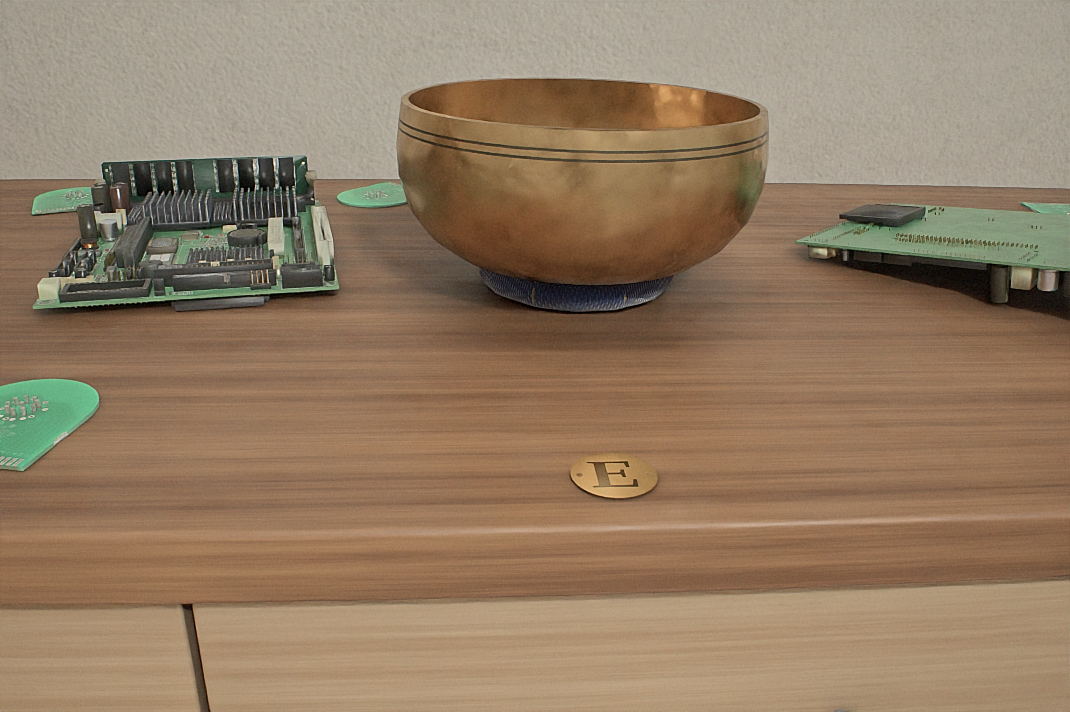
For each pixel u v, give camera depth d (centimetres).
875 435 34.7
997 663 33.9
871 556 29.9
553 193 38.6
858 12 70.9
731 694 33.5
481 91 52.9
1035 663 34.1
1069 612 33.2
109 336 41.7
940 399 37.8
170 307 45.3
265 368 38.9
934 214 60.2
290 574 28.5
